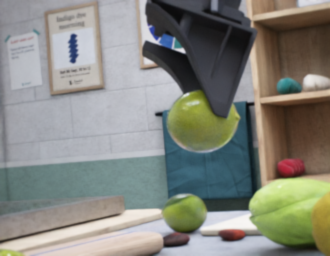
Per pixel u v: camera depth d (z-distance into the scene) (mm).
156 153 3261
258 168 3032
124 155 3341
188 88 641
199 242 848
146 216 1154
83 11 3442
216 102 566
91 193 3427
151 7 570
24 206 1290
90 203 1123
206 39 581
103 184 3395
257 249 751
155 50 654
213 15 595
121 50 3352
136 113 3313
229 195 2989
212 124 568
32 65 3594
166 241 819
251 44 565
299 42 2941
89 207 1119
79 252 665
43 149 3563
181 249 799
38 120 3578
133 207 3318
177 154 3104
